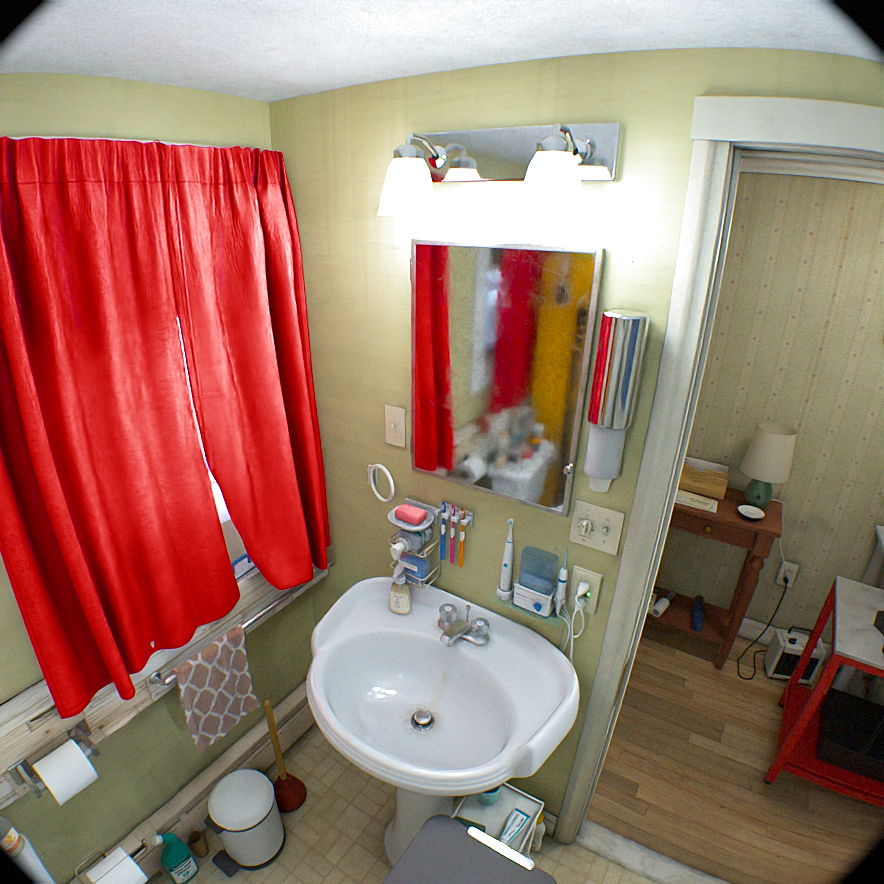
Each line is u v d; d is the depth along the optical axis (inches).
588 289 38.87
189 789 60.92
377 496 58.77
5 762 37.42
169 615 48.58
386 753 48.17
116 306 39.09
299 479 60.37
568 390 42.46
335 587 71.63
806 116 27.88
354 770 73.25
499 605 56.02
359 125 45.61
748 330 81.57
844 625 62.38
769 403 83.37
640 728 80.19
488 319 44.23
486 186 41.38
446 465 52.17
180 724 59.09
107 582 42.59
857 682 81.37
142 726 54.29
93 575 42.20
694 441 92.35
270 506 56.61
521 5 26.25
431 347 48.37
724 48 29.40
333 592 72.31
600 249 37.37
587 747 55.23
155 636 49.19
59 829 46.40
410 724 51.60
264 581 61.01
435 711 53.05
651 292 37.41
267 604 62.33
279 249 50.45
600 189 36.84
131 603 45.98
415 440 53.30
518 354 43.80
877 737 64.55
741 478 89.83
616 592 46.75
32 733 39.51
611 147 34.46
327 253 52.63
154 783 57.08
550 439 44.85
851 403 76.37
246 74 39.79
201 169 43.15
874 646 58.49
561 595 48.86
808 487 83.95
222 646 53.01
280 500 56.44
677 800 68.44
